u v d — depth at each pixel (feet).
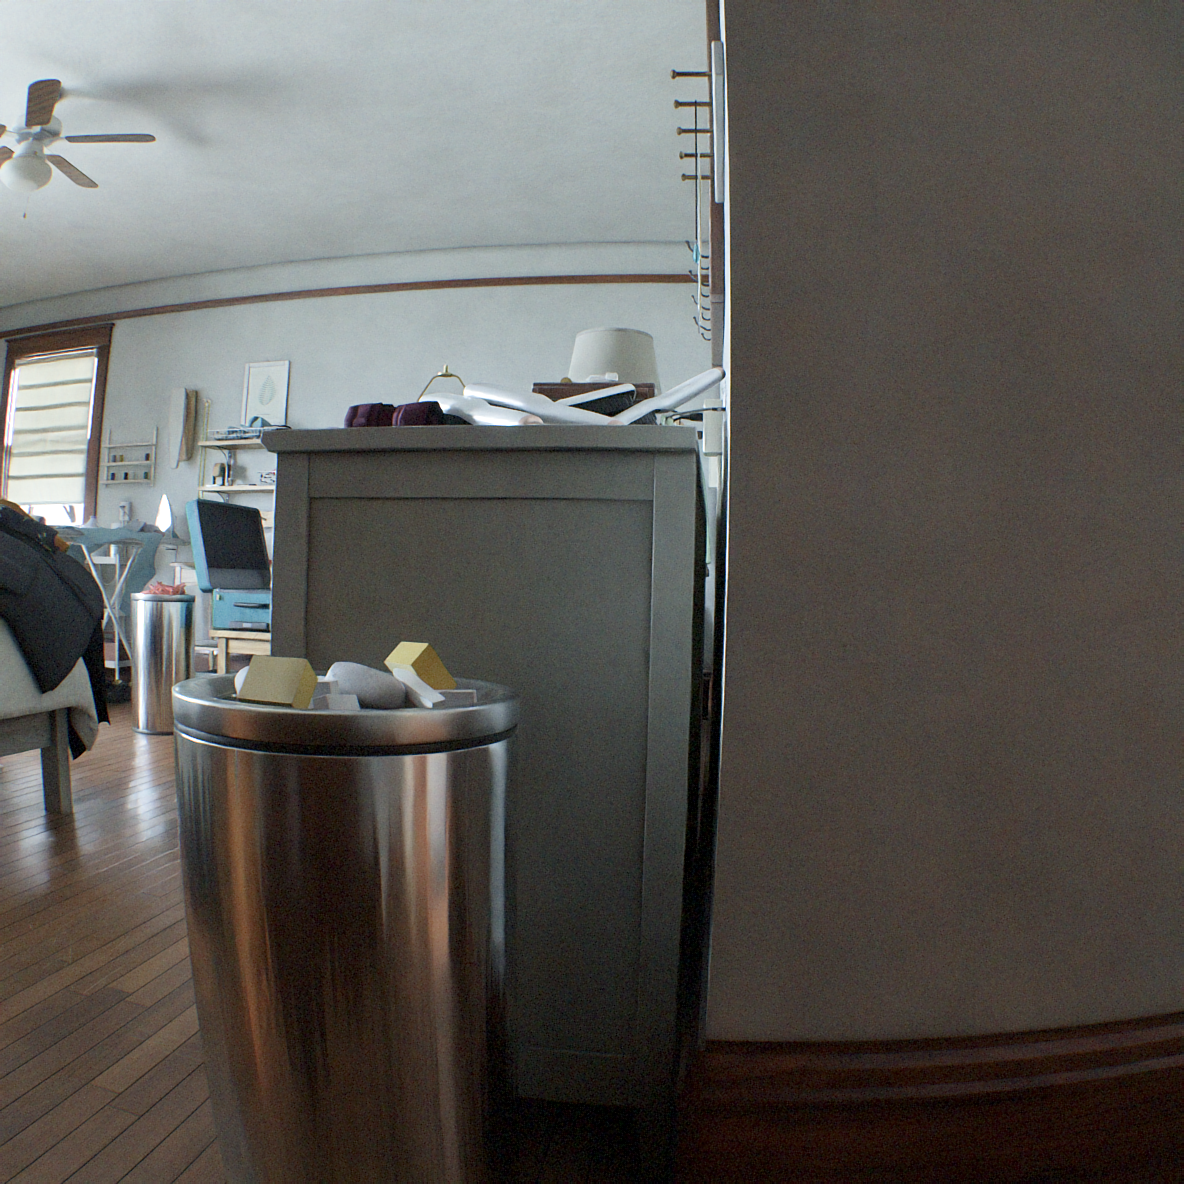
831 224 2.607
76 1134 2.753
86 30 7.948
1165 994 2.447
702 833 5.666
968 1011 2.532
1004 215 2.543
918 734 2.567
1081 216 2.512
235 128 11.121
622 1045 3.089
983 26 2.545
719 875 2.629
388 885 2.086
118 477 17.414
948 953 2.544
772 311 2.627
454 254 16.605
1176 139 2.463
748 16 2.639
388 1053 2.074
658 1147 3.043
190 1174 2.701
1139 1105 2.382
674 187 13.661
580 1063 3.086
